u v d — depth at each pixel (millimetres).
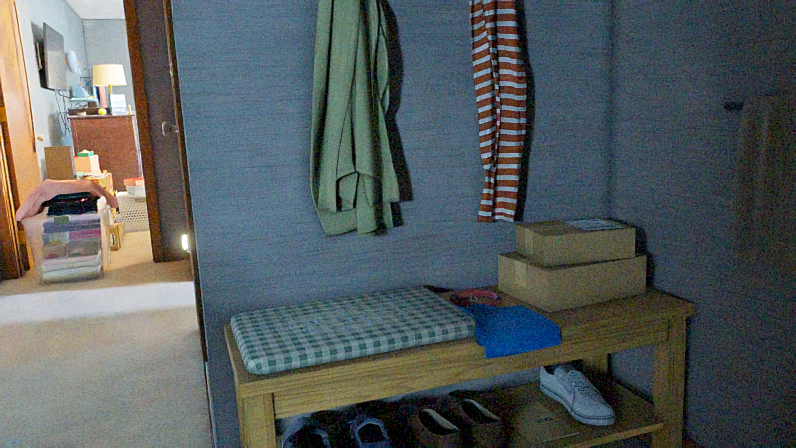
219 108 1450
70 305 3387
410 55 1579
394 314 1421
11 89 4198
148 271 4064
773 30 1294
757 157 1281
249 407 1196
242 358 1248
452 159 1660
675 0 1532
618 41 1740
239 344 1301
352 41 1440
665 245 1648
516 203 1743
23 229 4127
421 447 1464
